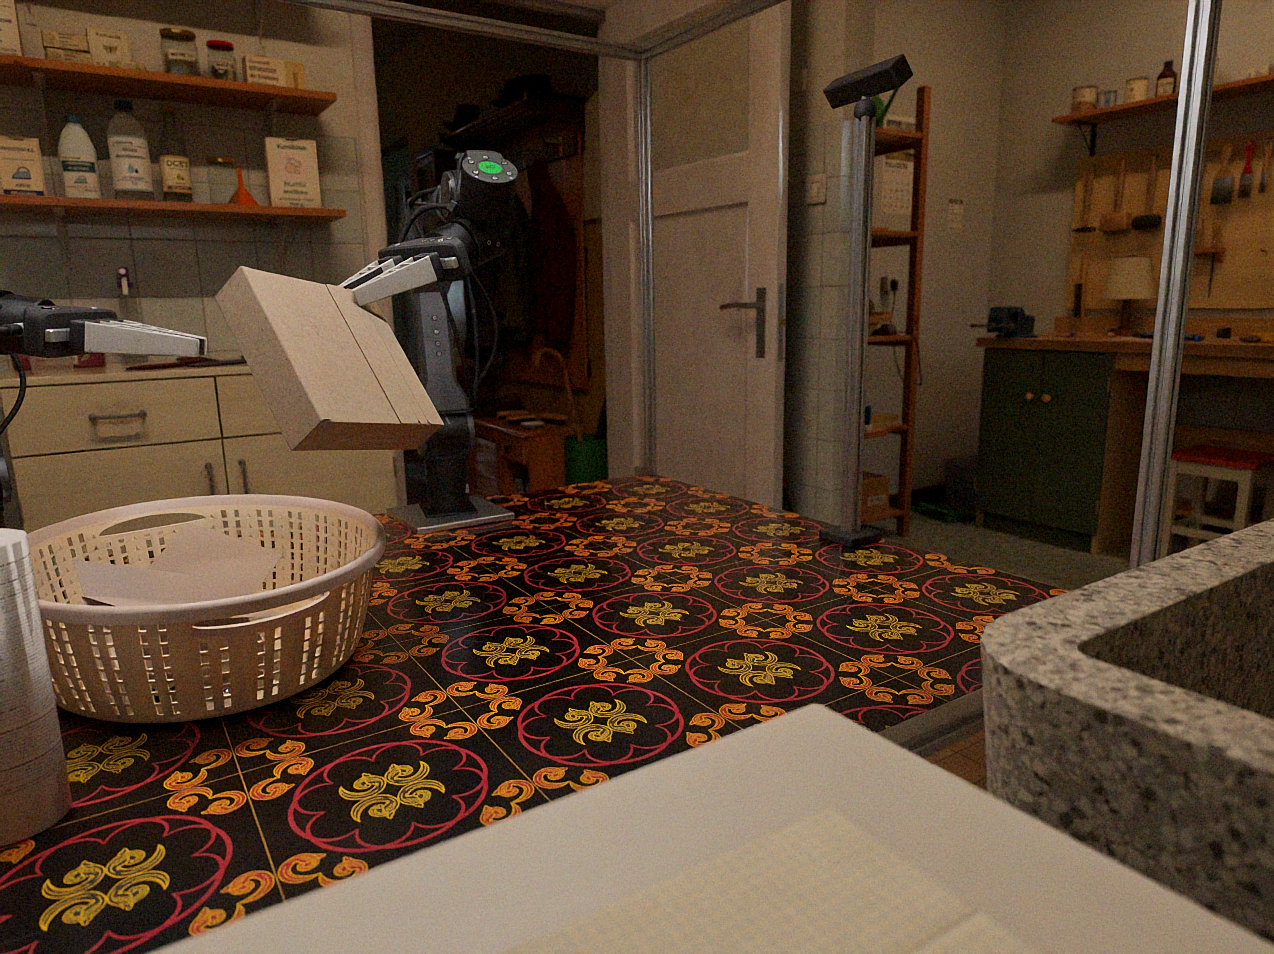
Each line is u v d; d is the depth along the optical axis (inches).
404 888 10.51
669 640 31.73
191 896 18.32
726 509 51.55
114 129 84.81
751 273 95.46
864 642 31.23
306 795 22.05
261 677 26.04
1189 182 29.85
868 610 34.42
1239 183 126.91
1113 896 10.15
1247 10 125.57
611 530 47.25
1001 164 161.48
